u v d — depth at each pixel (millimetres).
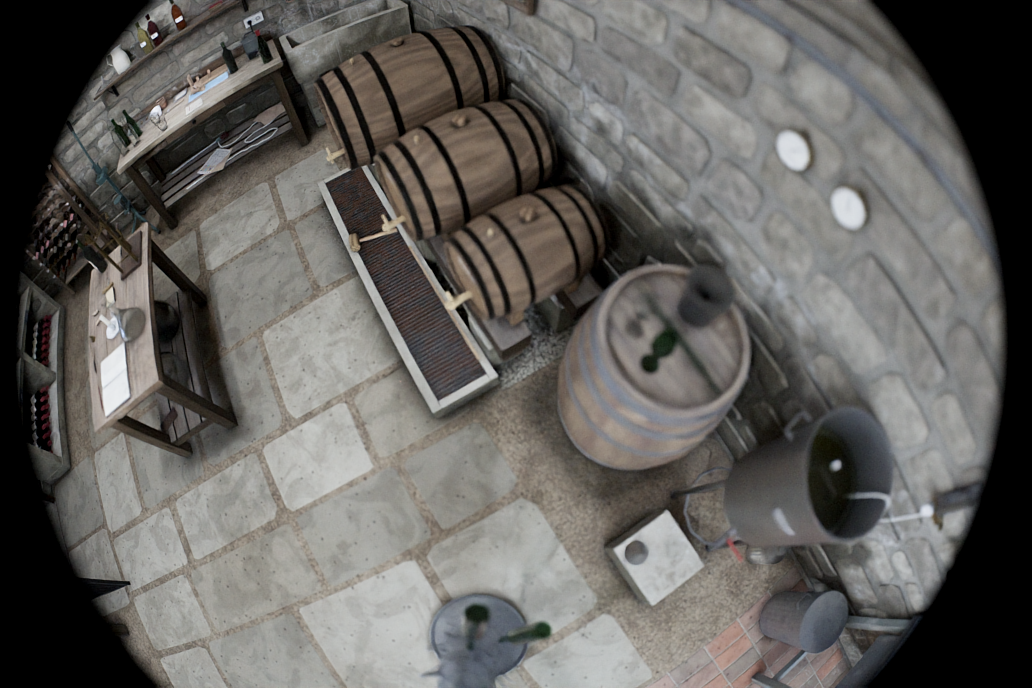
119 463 2044
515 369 2322
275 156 3080
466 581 1899
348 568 1908
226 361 2354
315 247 2671
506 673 1669
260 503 2022
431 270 2569
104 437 2109
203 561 1853
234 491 2039
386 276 2429
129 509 1923
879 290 912
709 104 1168
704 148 1308
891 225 788
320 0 2521
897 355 924
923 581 921
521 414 2238
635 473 2107
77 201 2194
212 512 1979
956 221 581
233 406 2240
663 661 1691
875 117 676
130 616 1601
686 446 1462
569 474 2113
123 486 1982
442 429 2208
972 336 628
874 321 988
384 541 1973
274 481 2077
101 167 2272
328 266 2608
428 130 1740
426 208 1773
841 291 1067
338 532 1982
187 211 2899
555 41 1632
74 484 1932
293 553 1922
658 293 1458
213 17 2050
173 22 1831
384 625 1791
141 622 1601
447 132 1726
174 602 1712
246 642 1675
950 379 750
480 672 1182
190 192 2716
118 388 1421
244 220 2804
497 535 1994
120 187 2576
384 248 2566
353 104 1824
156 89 2192
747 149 1142
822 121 843
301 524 1989
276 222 2777
